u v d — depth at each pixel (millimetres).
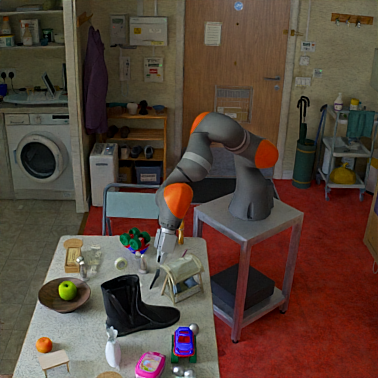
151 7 4086
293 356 2748
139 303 1829
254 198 2632
